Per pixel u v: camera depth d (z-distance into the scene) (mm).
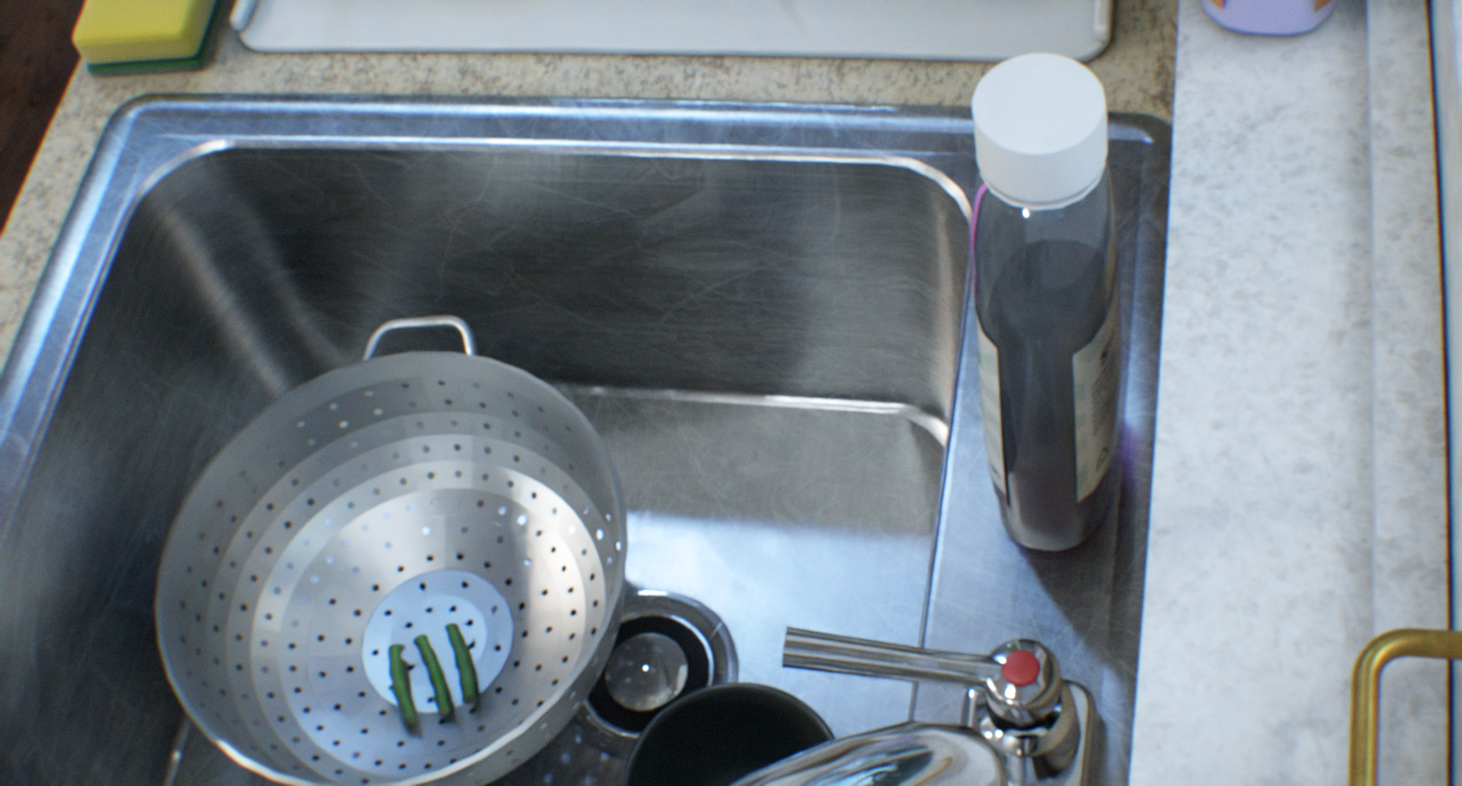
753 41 962
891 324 1015
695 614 1019
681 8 982
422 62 998
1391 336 597
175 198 1000
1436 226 616
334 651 1015
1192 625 567
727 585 1027
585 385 1105
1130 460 808
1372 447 589
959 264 934
